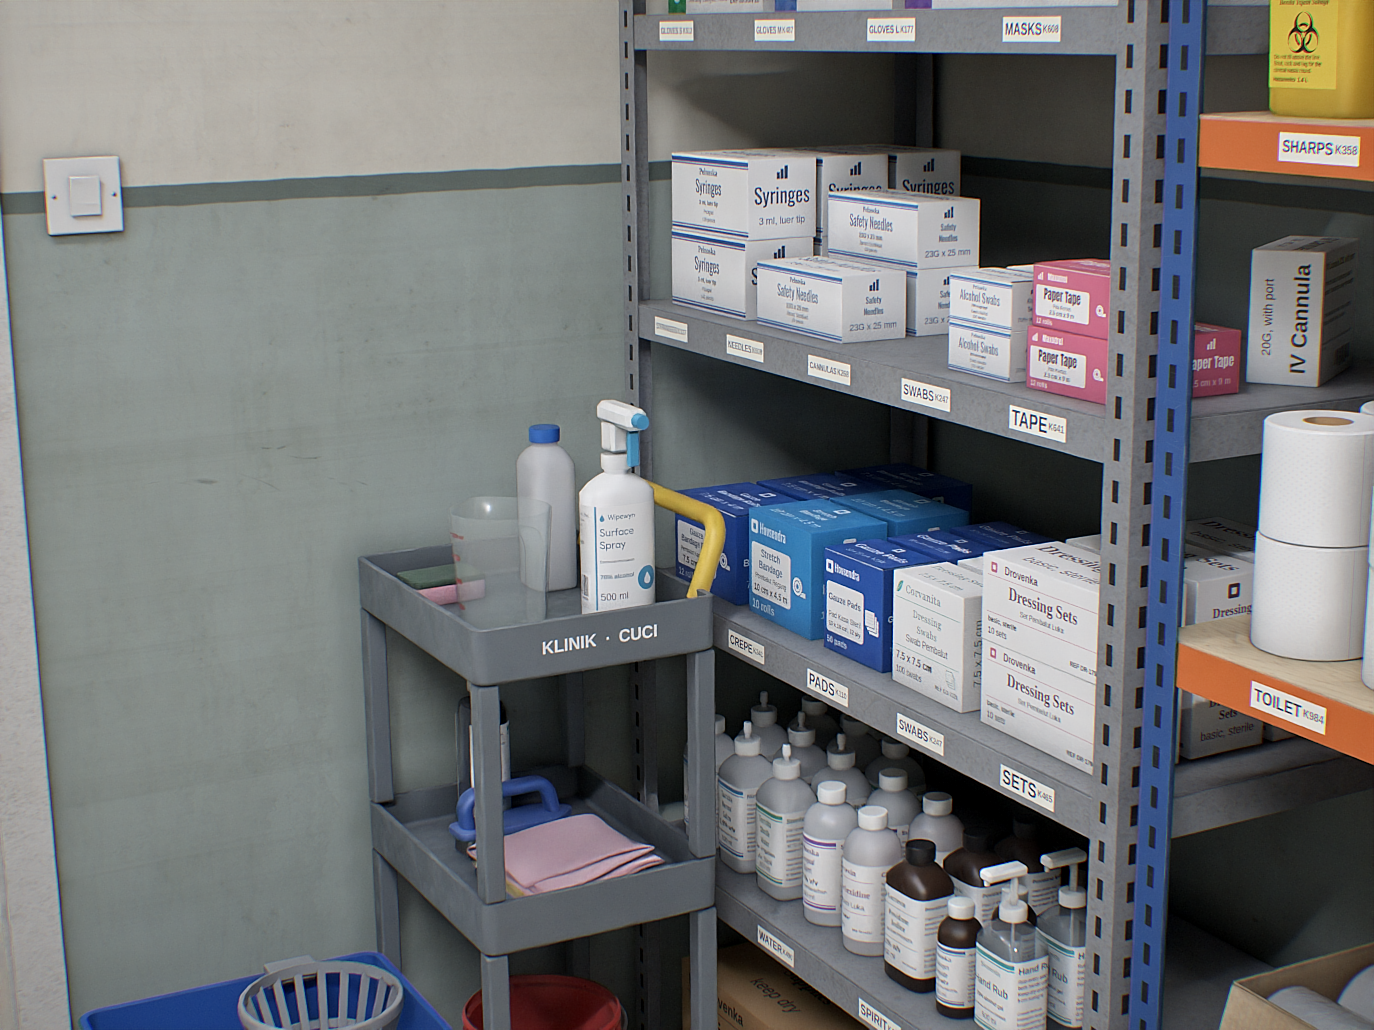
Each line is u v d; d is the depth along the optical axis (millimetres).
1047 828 2797
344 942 2740
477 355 2666
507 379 2693
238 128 2465
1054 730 2052
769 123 2799
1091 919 1967
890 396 2173
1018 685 2098
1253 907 2452
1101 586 1897
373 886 2744
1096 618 1974
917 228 2335
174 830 2599
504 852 2344
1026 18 1893
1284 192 2273
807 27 2230
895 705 2234
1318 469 1715
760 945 2571
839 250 2485
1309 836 2355
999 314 2053
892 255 2385
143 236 2437
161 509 2512
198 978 2653
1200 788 1967
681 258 2629
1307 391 1990
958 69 2774
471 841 2584
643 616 2364
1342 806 2303
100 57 2374
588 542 2408
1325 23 1634
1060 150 2606
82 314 2422
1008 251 2725
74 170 2376
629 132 2622
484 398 2683
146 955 2614
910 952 2346
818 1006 2718
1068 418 1915
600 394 2760
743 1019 2725
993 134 2723
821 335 2349
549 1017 2730
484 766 2309
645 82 2644
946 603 2192
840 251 2483
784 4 2338
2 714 2457
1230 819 1989
